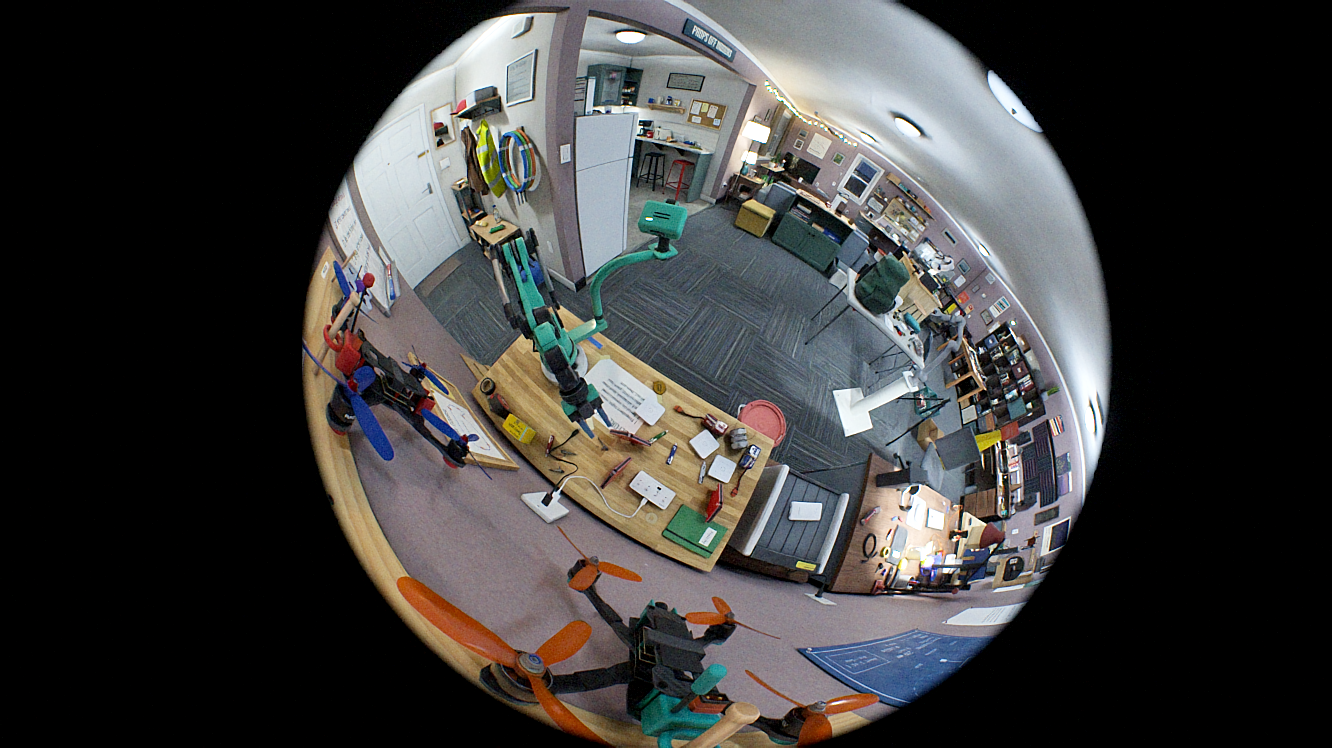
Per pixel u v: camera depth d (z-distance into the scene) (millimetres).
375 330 114
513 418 457
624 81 1697
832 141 3395
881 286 1351
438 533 65
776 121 2563
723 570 550
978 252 2836
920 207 3314
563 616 92
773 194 2749
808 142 3708
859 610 314
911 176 2817
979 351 2596
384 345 135
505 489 256
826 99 1570
